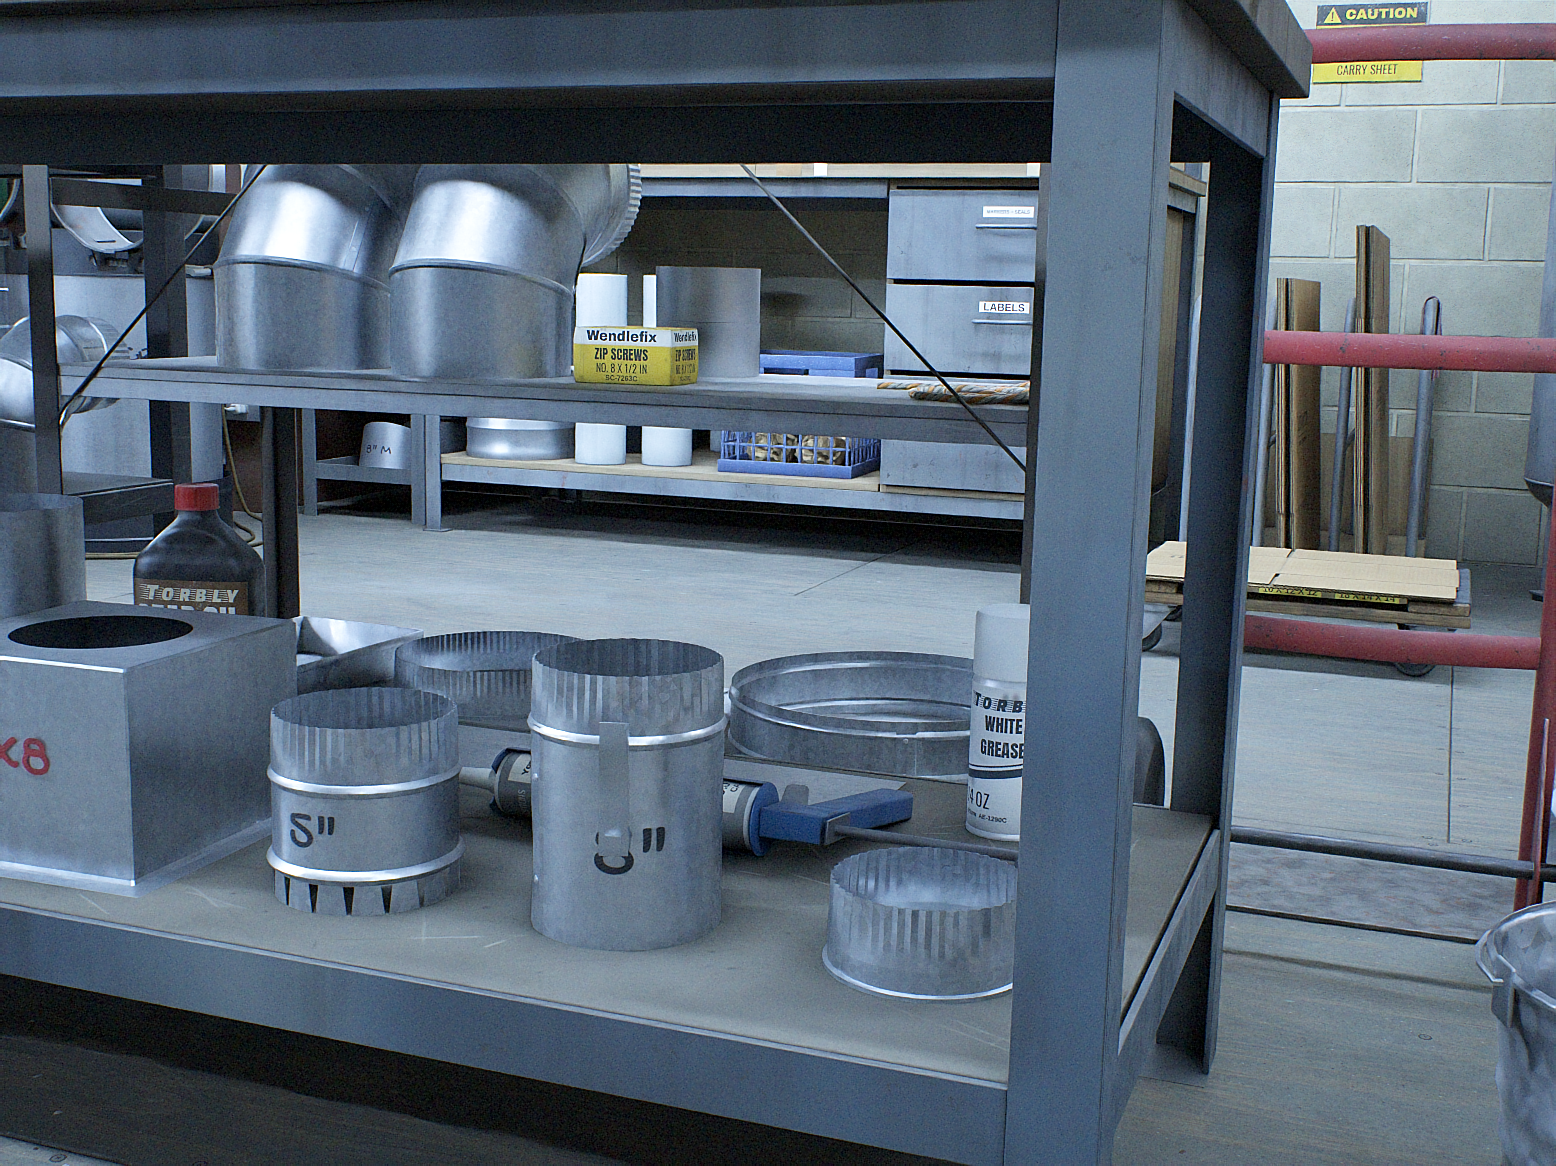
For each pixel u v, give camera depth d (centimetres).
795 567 402.4
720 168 402.4
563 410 180.3
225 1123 133.2
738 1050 100.4
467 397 184.0
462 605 346.1
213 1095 137.7
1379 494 371.7
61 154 177.4
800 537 450.6
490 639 231.8
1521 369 164.7
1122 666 89.1
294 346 202.4
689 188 409.5
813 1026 102.4
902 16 88.5
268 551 246.3
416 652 225.3
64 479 243.0
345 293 203.8
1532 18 411.5
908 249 392.1
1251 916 182.8
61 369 202.0
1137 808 147.3
